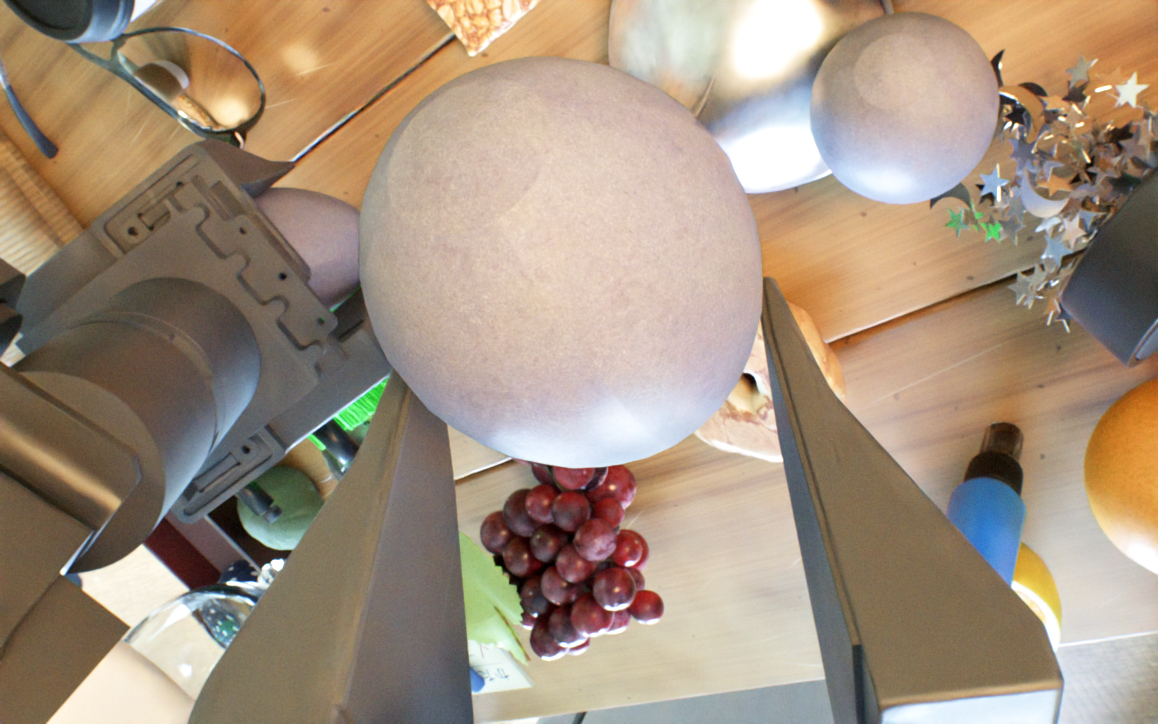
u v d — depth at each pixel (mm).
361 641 149
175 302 359
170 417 305
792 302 495
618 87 152
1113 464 407
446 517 190
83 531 265
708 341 156
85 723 253
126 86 584
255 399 397
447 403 158
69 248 402
